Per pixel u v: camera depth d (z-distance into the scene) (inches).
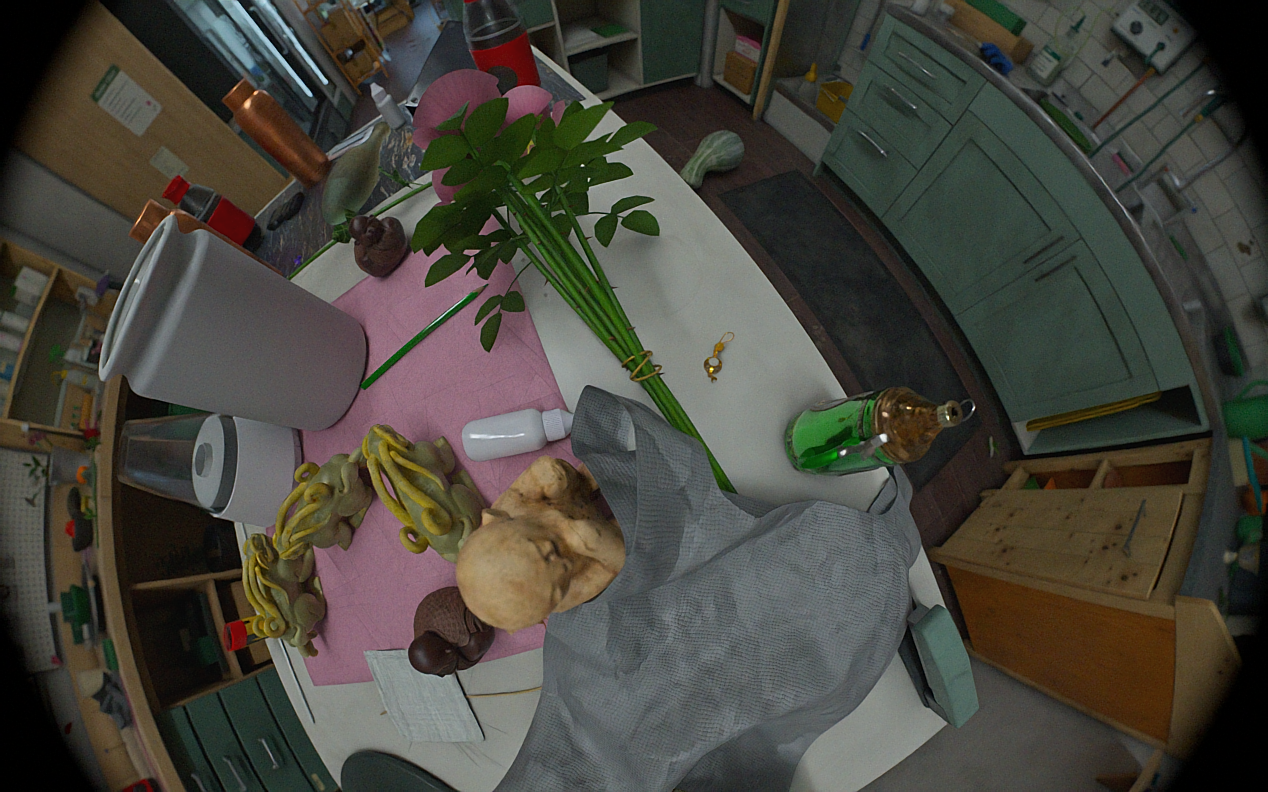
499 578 3.76
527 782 5.00
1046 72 14.78
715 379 10.08
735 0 38.98
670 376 10.20
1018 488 32.99
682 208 11.84
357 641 8.40
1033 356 28.96
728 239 11.35
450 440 10.14
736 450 9.52
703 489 7.03
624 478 7.05
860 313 46.39
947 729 21.37
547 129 7.09
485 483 9.73
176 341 3.90
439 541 7.32
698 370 10.19
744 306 10.64
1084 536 15.49
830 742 6.66
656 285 11.02
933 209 35.48
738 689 6.02
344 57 80.59
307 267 13.17
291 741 18.95
